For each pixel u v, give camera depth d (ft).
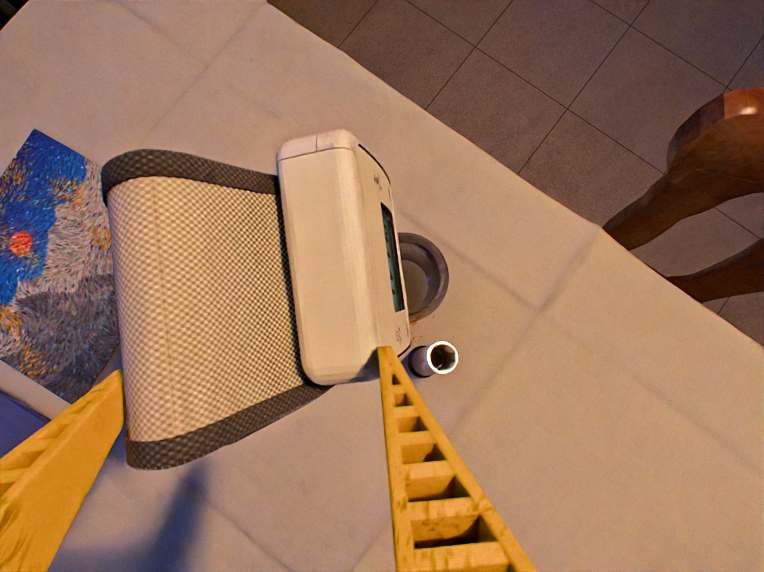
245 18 1.476
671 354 1.293
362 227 0.404
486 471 1.263
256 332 0.381
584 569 1.222
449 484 0.247
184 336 0.317
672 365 1.289
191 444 0.307
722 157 1.327
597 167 3.920
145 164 0.315
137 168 0.313
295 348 0.424
